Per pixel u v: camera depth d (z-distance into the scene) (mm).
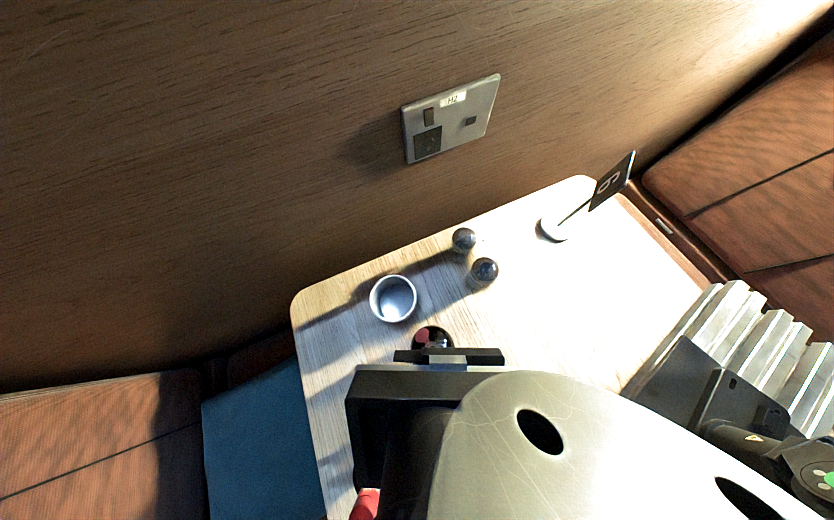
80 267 218
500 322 353
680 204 634
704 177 570
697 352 277
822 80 392
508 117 280
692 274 617
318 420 319
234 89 148
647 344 325
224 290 371
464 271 390
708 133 545
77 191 161
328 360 350
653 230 679
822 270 452
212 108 152
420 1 147
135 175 168
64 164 145
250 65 141
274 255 340
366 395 108
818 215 437
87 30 105
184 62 128
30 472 308
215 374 611
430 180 332
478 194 439
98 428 384
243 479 425
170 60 125
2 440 301
